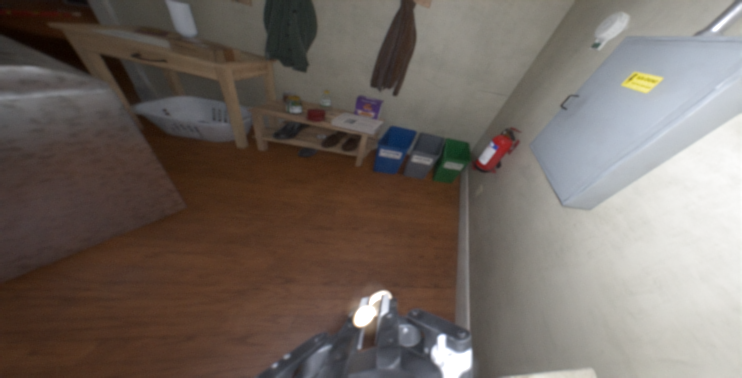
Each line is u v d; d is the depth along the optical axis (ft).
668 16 1.966
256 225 3.377
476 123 5.908
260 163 4.427
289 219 3.624
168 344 2.154
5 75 1.536
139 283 2.447
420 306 3.142
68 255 2.391
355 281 3.151
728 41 1.181
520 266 2.397
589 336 1.467
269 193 3.916
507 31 4.373
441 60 4.673
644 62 1.630
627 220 1.554
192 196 3.443
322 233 3.600
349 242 3.615
